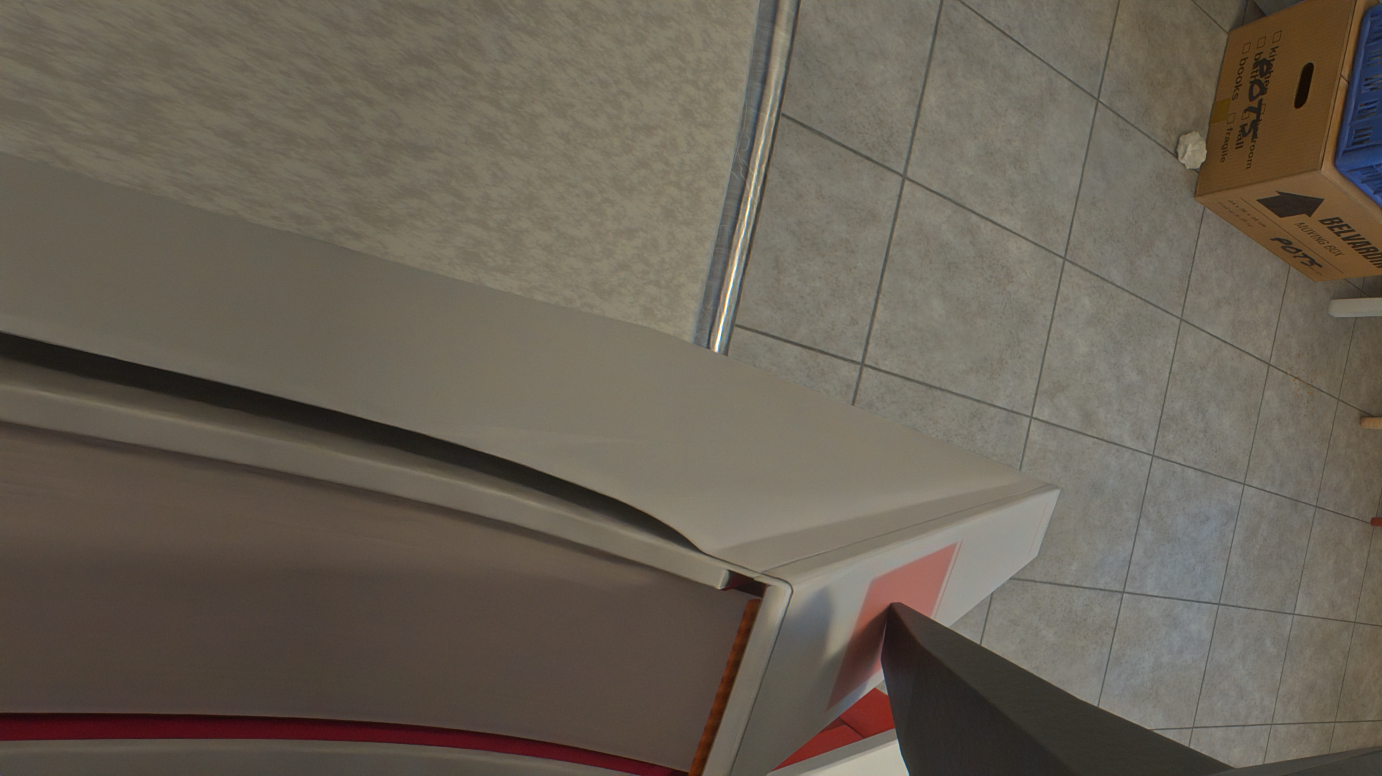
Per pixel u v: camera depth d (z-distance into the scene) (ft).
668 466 0.311
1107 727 0.306
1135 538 5.495
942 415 4.376
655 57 1.032
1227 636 6.343
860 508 0.398
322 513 0.255
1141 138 5.103
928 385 4.298
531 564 0.261
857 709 1.383
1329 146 4.776
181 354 0.258
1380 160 4.598
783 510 0.330
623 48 1.014
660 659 0.268
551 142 0.980
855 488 0.424
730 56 1.081
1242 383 6.079
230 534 0.254
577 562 0.262
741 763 0.273
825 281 3.865
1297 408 6.609
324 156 0.903
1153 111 5.144
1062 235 4.774
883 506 0.426
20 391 0.241
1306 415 6.710
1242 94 5.308
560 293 0.991
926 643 0.347
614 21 1.009
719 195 1.087
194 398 0.260
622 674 0.267
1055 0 4.549
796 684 0.297
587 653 0.265
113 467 0.252
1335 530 7.250
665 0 1.037
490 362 0.369
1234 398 6.036
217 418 0.249
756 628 0.261
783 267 3.728
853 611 0.332
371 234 0.916
